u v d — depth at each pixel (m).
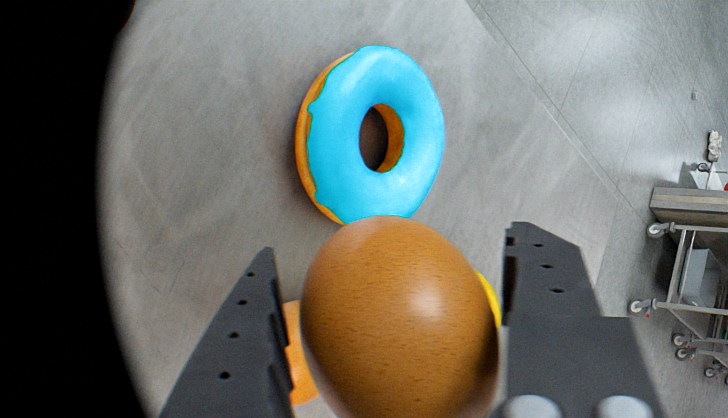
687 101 3.352
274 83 0.191
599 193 0.524
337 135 0.200
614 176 2.428
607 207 0.542
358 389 0.071
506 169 0.381
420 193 0.256
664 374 3.169
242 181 0.177
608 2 2.264
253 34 0.174
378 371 0.072
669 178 3.108
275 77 0.191
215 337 0.052
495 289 0.371
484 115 0.352
